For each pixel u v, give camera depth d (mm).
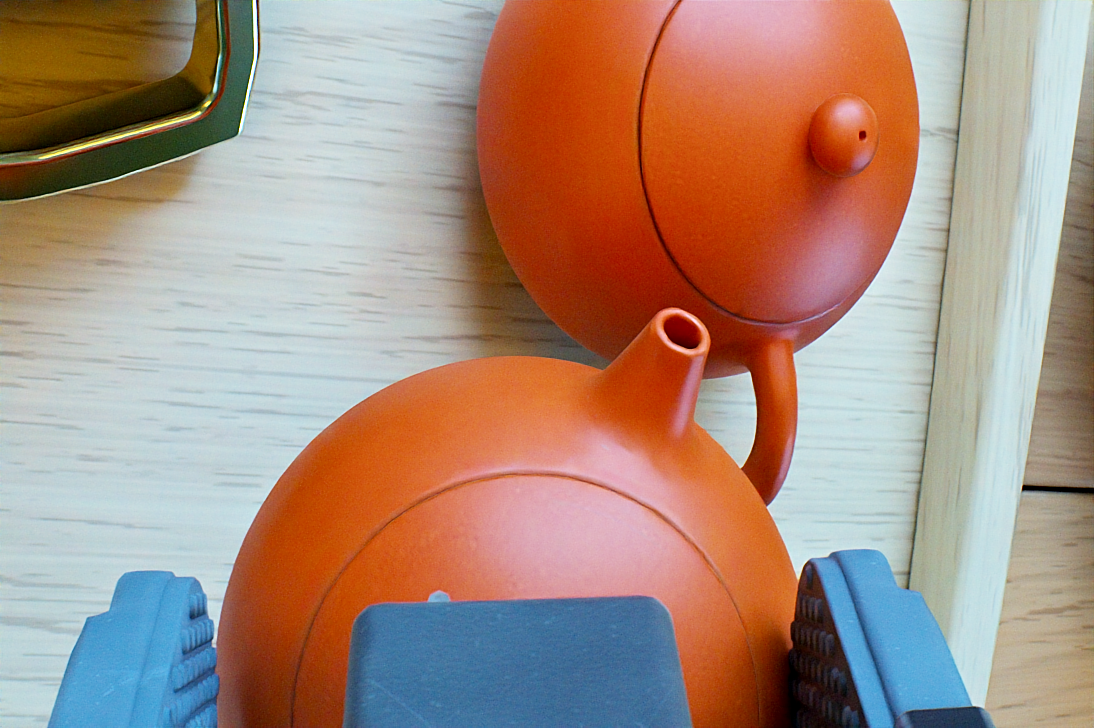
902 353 441
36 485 340
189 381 354
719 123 333
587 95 337
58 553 343
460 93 379
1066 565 501
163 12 348
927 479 443
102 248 344
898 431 442
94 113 332
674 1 337
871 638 230
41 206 338
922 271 443
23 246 337
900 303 440
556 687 171
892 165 352
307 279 365
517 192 349
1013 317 427
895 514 443
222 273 356
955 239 442
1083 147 496
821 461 430
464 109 380
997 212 431
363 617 183
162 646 233
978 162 438
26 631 340
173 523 354
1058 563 500
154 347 350
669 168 334
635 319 348
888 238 360
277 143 360
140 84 346
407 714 167
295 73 362
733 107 333
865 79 346
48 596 342
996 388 428
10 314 336
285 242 362
